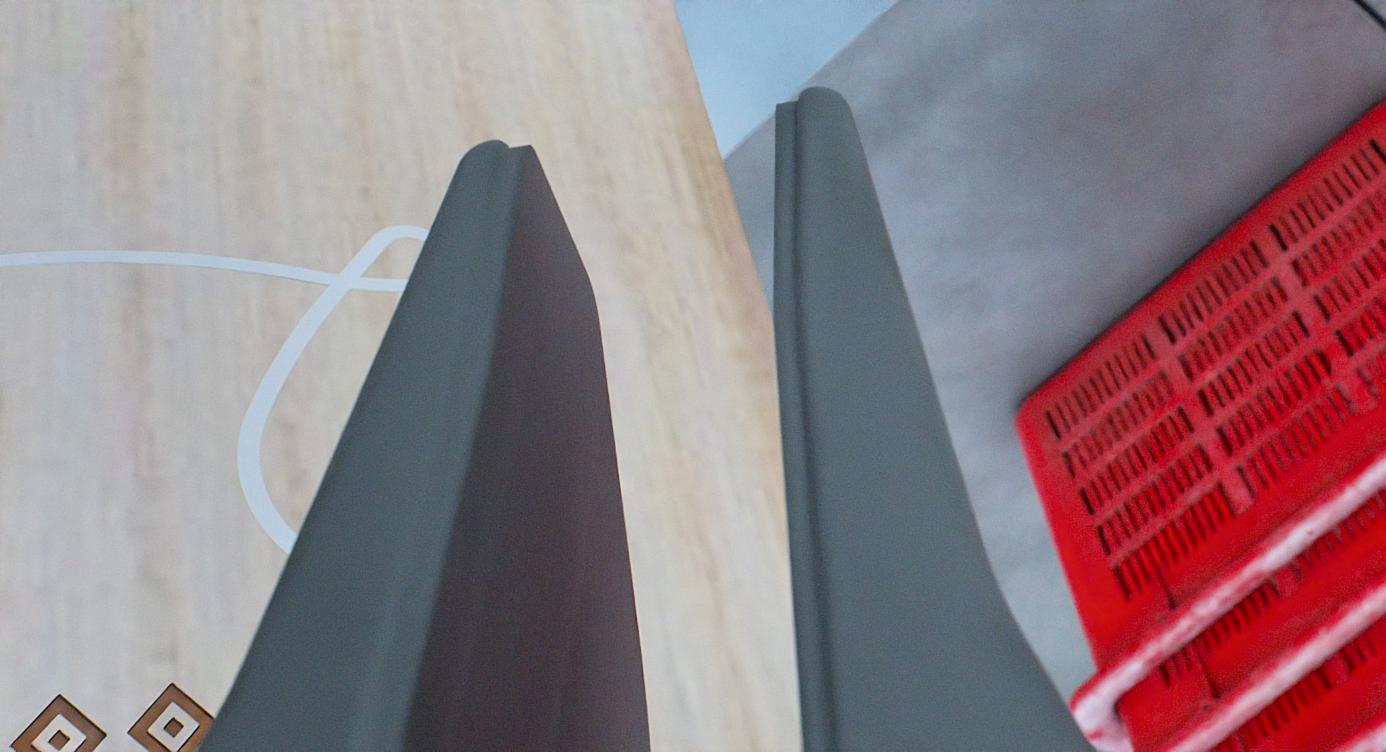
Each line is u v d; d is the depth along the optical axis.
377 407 0.073
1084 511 1.671
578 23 0.214
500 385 0.075
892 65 1.445
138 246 0.167
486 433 0.073
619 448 0.172
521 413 0.077
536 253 0.083
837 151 0.081
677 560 0.166
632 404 0.177
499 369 0.075
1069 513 1.680
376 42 0.199
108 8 0.187
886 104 1.470
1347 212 1.655
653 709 0.154
